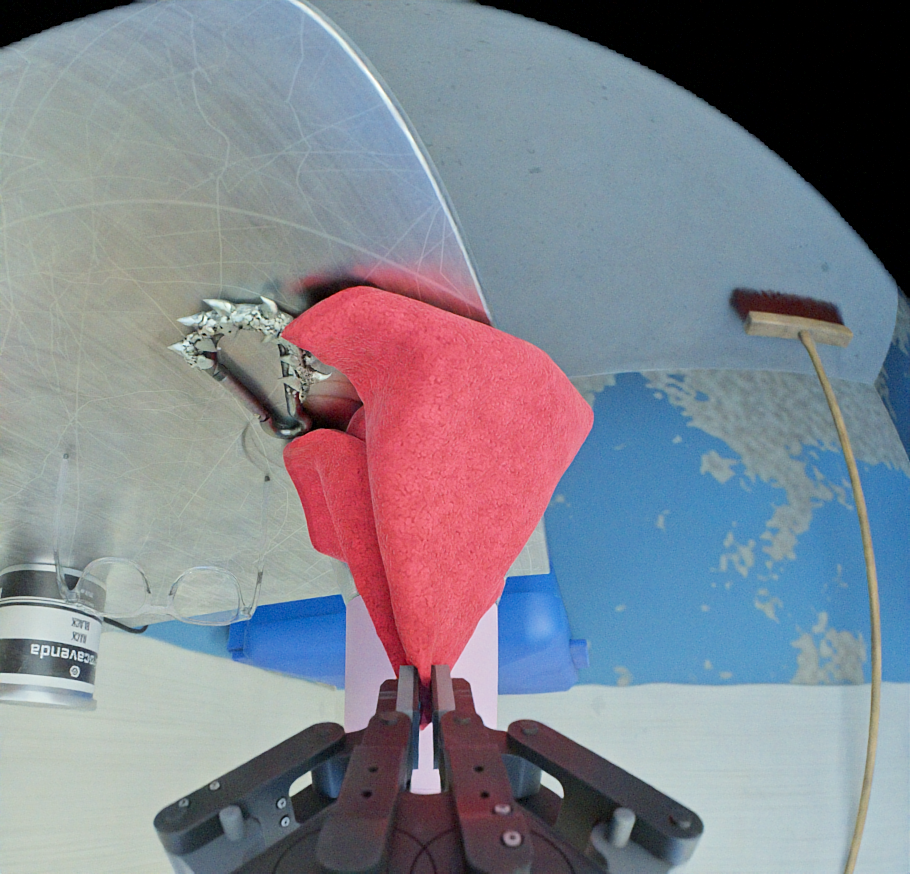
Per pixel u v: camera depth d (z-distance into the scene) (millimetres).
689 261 457
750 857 660
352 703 249
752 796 676
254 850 105
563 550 942
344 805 94
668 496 808
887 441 427
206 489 233
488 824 79
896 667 479
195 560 338
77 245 81
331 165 62
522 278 665
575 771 98
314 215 78
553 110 246
